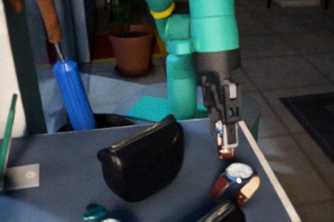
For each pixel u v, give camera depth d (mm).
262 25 3215
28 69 843
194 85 1285
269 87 2217
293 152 1668
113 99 2160
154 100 1452
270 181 637
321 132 1784
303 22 3273
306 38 2918
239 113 613
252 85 2247
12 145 757
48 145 754
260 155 702
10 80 737
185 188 633
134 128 798
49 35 684
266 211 577
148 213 586
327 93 2119
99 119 1025
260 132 1817
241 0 3959
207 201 604
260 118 1926
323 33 3016
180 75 1249
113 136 775
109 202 609
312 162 1599
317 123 1854
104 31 3217
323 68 2425
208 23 615
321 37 2934
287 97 2095
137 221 572
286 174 1542
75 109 771
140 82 2335
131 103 1460
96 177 665
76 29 2524
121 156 551
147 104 1427
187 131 781
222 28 614
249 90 2194
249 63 2526
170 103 1316
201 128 789
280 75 2352
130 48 2300
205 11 613
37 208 599
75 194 628
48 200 616
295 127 1841
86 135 781
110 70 2510
